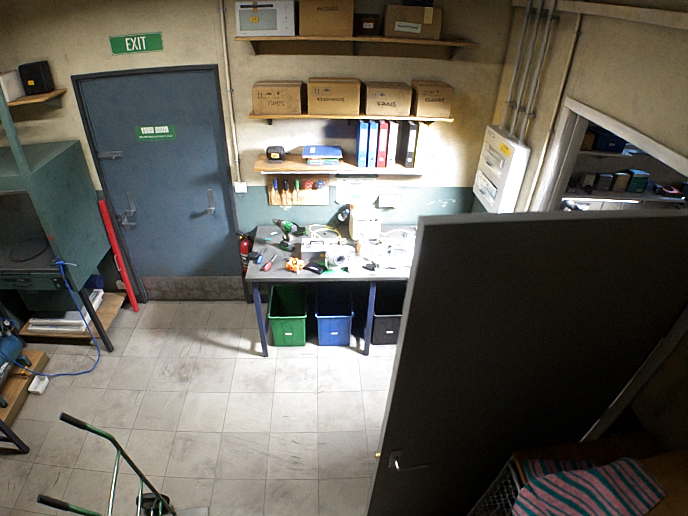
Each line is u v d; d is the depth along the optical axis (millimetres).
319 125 2594
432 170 2561
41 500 1041
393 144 2445
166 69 2290
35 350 2920
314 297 3538
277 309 3358
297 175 2795
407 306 927
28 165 2135
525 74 2036
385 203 2939
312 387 2818
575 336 1101
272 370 2931
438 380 1120
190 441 2411
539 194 2034
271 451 2393
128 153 2647
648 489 904
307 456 2377
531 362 1144
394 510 1794
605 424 1473
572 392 1321
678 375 1132
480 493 1845
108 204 2837
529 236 834
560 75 1784
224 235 3124
